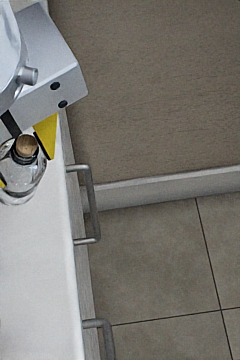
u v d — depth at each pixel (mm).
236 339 1700
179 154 1816
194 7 1481
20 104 454
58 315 738
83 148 1759
